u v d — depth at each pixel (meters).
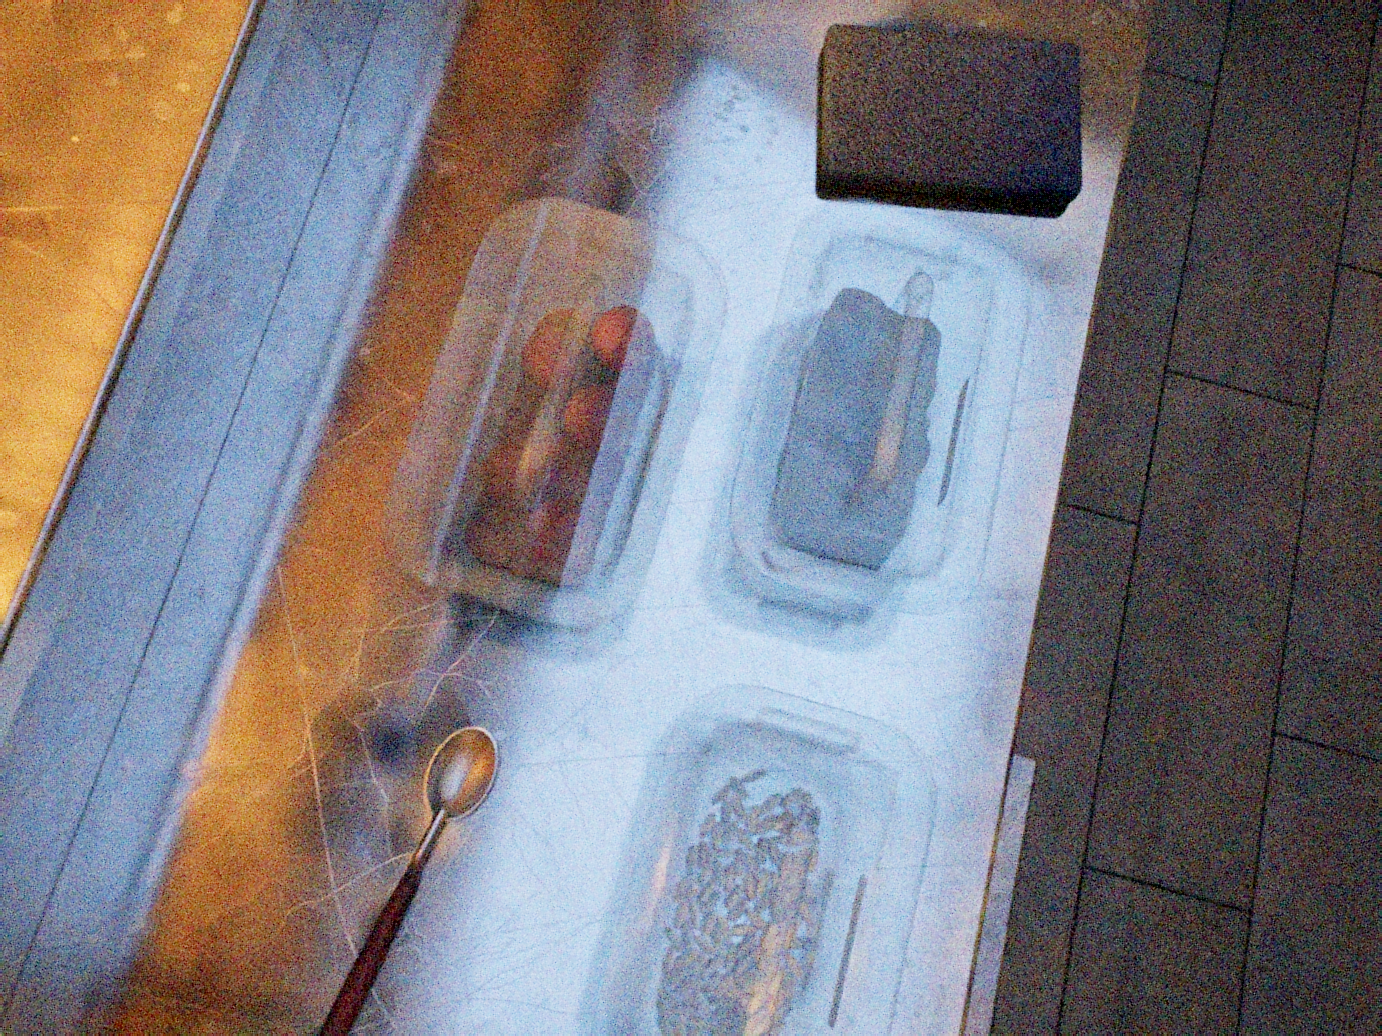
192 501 0.532
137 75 0.452
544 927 0.515
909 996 0.521
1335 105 1.685
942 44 0.613
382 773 0.523
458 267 0.580
